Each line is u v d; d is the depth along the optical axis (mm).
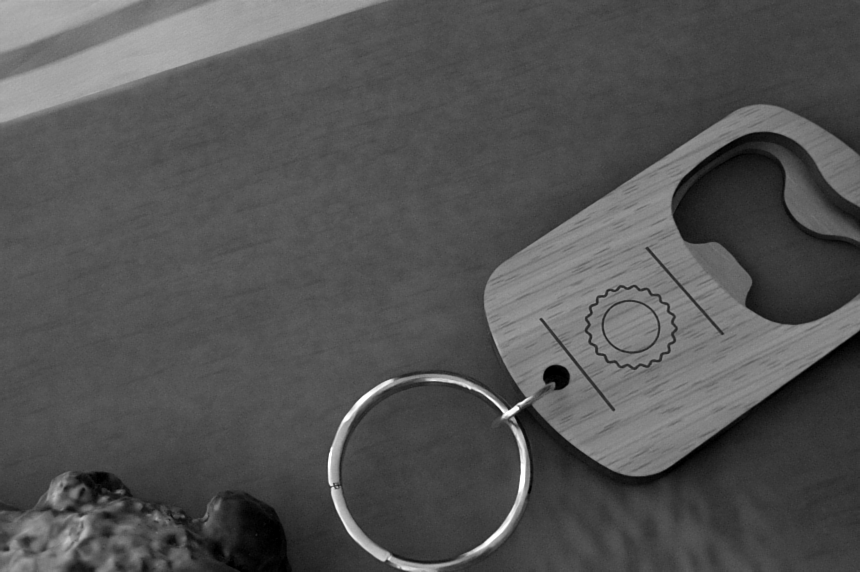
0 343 178
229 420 167
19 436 171
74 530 138
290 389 168
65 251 183
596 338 157
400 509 158
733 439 156
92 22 1146
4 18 1165
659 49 184
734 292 161
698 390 152
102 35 1137
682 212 171
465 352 166
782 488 152
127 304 178
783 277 164
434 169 180
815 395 157
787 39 181
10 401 173
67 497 147
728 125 170
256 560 144
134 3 1149
